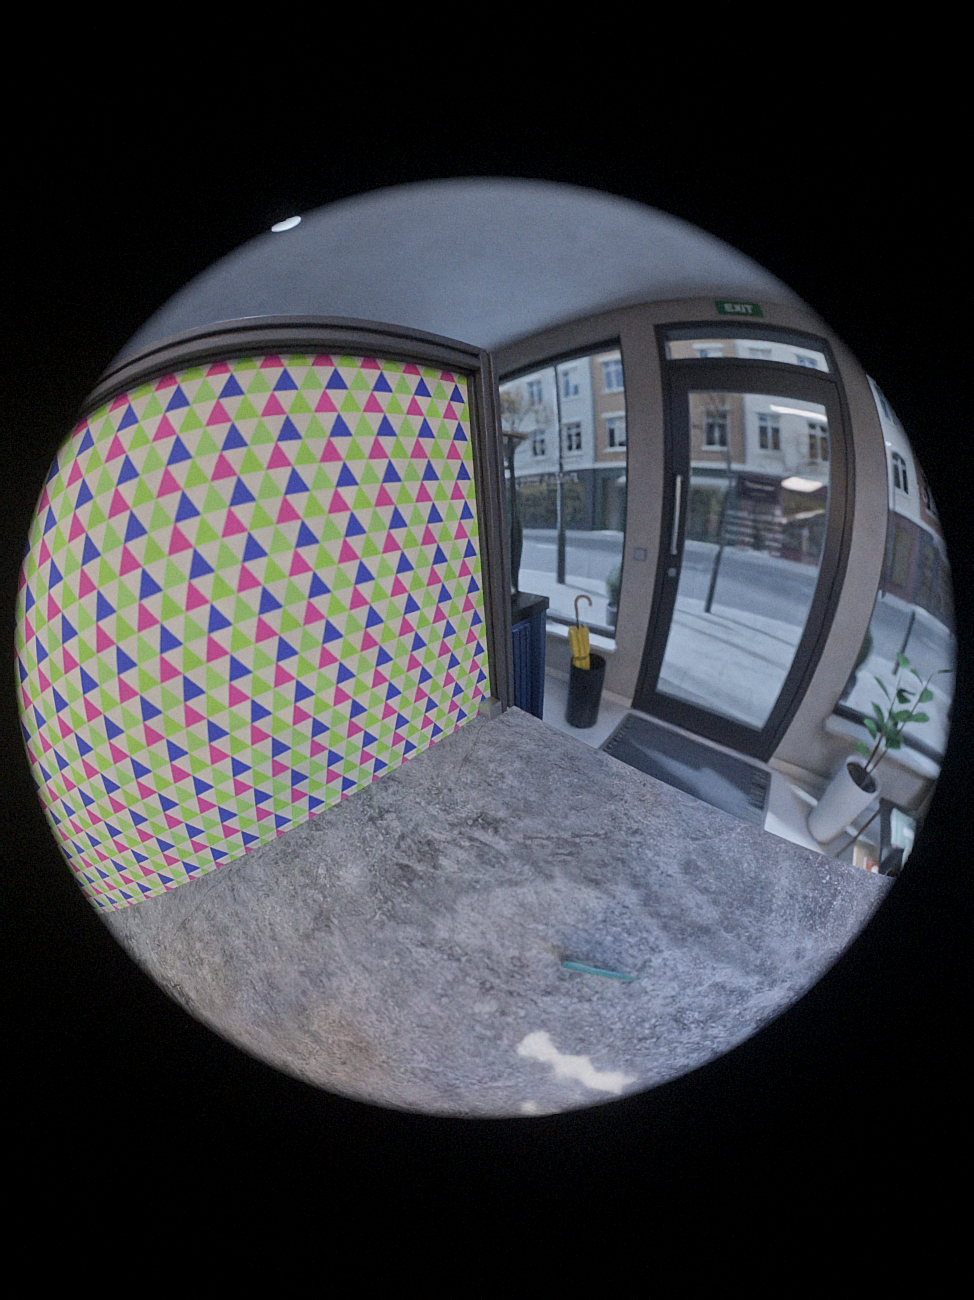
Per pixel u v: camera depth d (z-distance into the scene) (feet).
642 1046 0.327
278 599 1.039
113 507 0.456
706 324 2.227
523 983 0.684
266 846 1.182
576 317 3.517
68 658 0.406
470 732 2.009
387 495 1.228
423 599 1.547
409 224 1.079
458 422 1.332
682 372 3.052
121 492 0.462
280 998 0.492
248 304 1.593
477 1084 0.274
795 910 0.558
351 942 0.816
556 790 1.519
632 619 5.645
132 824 0.635
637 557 5.055
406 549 1.387
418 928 0.903
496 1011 0.586
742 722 4.564
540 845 1.236
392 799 1.526
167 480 0.590
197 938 0.579
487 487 1.477
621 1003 0.538
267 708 1.110
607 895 0.967
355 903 0.983
